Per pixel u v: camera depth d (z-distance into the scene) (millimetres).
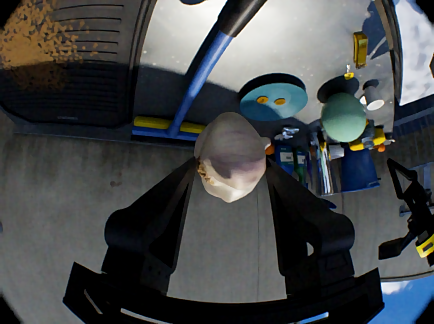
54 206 306
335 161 1511
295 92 295
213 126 80
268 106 371
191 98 272
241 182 81
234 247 620
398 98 272
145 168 509
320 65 216
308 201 70
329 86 270
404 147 806
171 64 229
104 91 252
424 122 525
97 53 158
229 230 627
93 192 398
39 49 82
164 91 302
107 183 430
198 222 567
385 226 911
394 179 142
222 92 320
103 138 433
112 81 234
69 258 288
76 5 63
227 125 78
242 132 79
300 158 731
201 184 607
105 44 148
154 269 56
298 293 53
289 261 76
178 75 259
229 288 559
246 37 181
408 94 208
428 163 468
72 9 64
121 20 120
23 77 102
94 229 371
